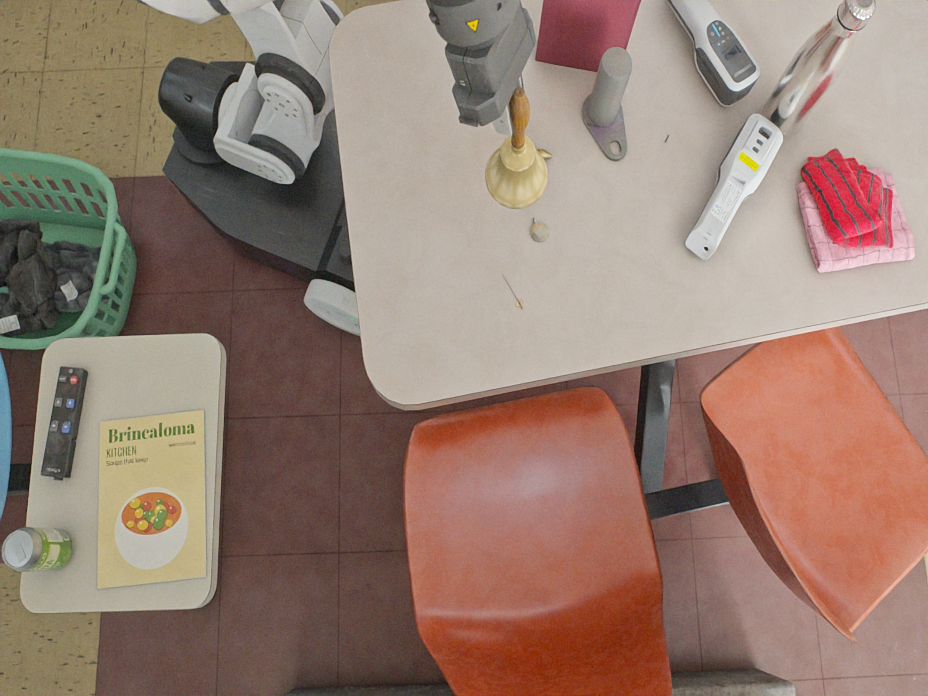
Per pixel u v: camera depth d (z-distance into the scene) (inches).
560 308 42.41
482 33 24.74
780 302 42.59
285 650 65.91
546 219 43.57
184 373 52.93
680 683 60.21
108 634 66.06
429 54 45.89
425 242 43.21
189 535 50.33
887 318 72.96
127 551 50.06
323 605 66.77
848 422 52.62
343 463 69.53
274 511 68.53
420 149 44.49
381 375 41.50
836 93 45.54
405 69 45.65
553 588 50.60
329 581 67.23
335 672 65.55
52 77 78.09
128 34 79.26
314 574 67.35
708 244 41.76
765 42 46.27
